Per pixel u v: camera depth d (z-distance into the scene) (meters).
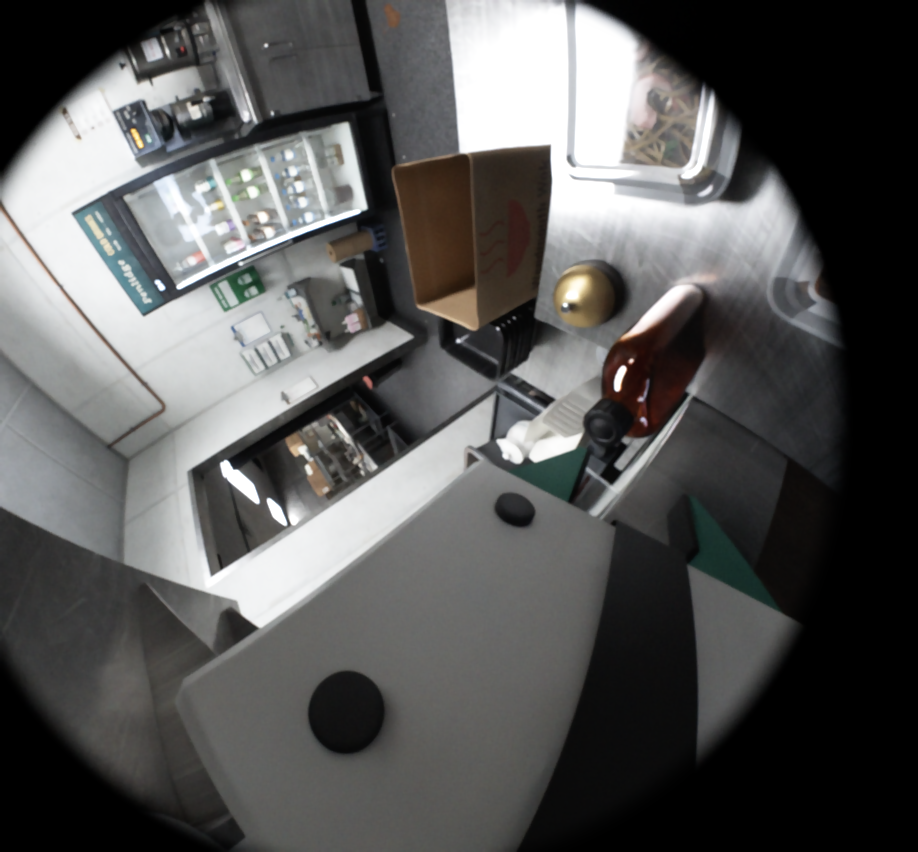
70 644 0.169
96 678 0.170
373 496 1.646
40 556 0.189
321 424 6.135
